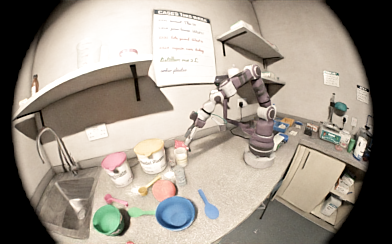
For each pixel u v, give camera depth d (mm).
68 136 344
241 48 795
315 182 386
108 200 249
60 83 140
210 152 598
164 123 646
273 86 1078
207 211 259
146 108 572
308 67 569
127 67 298
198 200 308
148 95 559
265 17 712
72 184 291
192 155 587
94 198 250
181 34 526
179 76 604
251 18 778
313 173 425
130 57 252
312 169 441
